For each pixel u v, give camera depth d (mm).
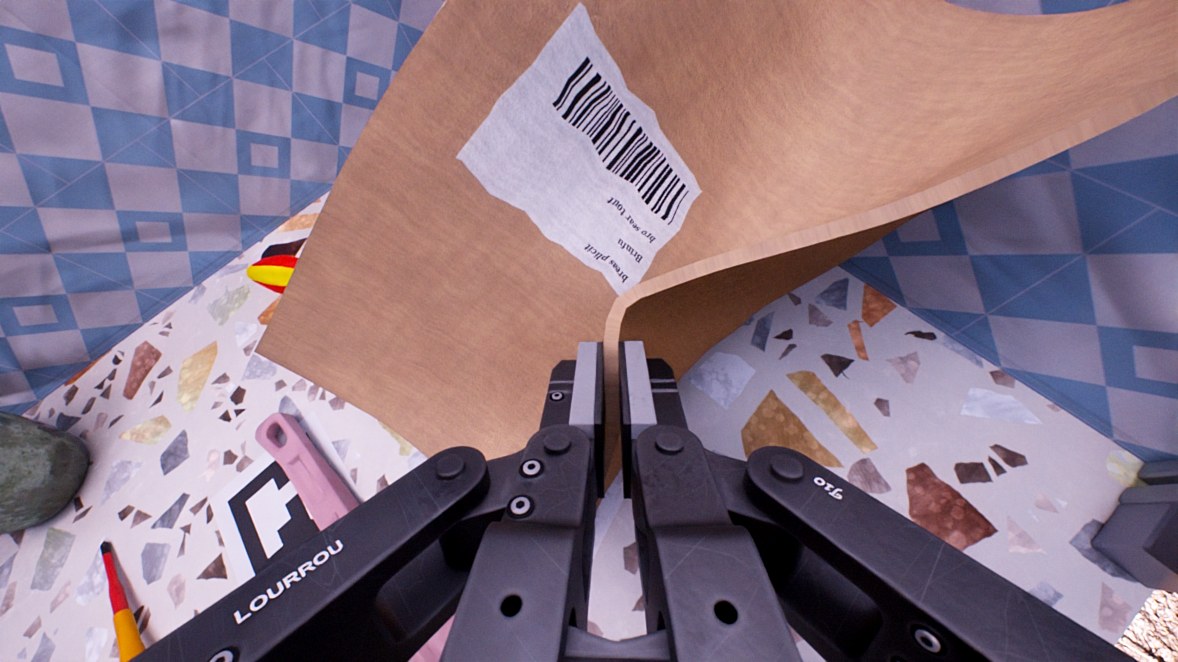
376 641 58
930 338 252
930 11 137
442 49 96
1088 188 154
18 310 325
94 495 320
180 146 326
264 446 291
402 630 64
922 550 51
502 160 116
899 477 224
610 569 232
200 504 299
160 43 283
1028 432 222
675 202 144
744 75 137
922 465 225
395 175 115
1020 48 119
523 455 71
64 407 367
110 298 361
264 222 404
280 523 280
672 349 139
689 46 120
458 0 90
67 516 316
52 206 300
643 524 75
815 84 148
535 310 149
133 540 296
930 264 228
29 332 338
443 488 65
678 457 68
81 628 275
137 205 332
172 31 283
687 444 71
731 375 266
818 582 67
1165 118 128
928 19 138
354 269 139
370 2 345
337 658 53
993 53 124
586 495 65
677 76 123
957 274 220
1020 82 112
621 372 94
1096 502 203
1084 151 148
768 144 150
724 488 68
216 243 389
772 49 138
